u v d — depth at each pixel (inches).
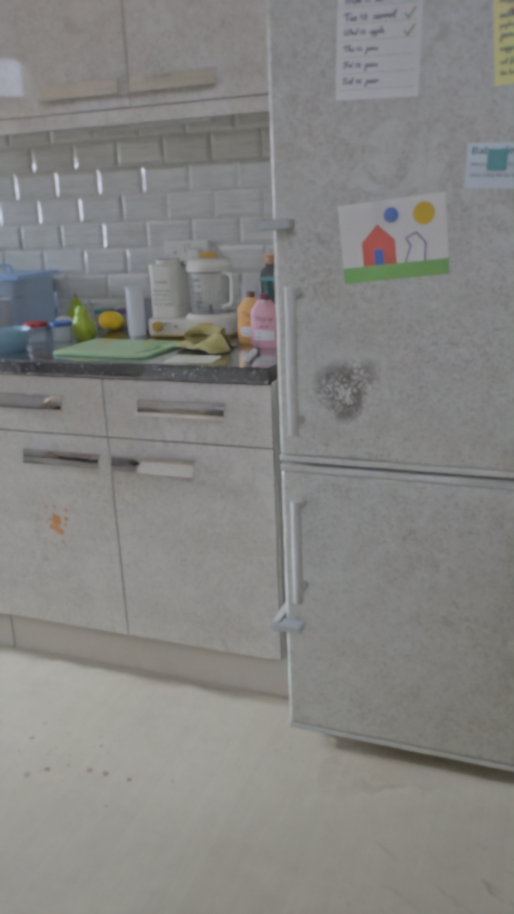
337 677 70.06
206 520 74.60
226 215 88.03
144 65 73.60
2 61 78.63
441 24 51.38
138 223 92.14
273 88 56.42
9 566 85.64
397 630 66.42
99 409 75.07
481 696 65.50
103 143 90.62
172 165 88.50
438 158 53.93
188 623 79.21
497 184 53.10
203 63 71.59
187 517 75.28
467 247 55.03
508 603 62.10
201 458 72.69
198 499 74.20
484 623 63.37
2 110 80.30
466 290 55.95
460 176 53.79
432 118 53.30
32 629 90.37
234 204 87.22
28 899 58.19
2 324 86.92
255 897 57.52
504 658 63.69
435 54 52.04
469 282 55.71
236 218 87.75
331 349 60.88
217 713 78.68
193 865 60.53
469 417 58.67
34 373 75.55
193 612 78.55
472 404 58.29
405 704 68.39
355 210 56.97
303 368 62.19
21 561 84.78
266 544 73.04
